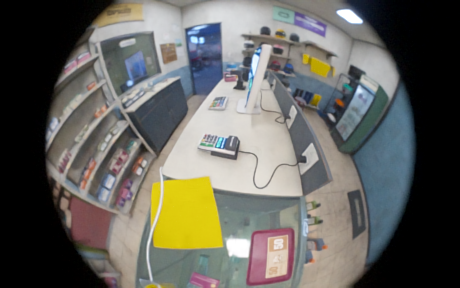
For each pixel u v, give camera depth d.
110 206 0.728
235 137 0.426
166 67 1.601
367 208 0.642
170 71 1.765
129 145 1.090
